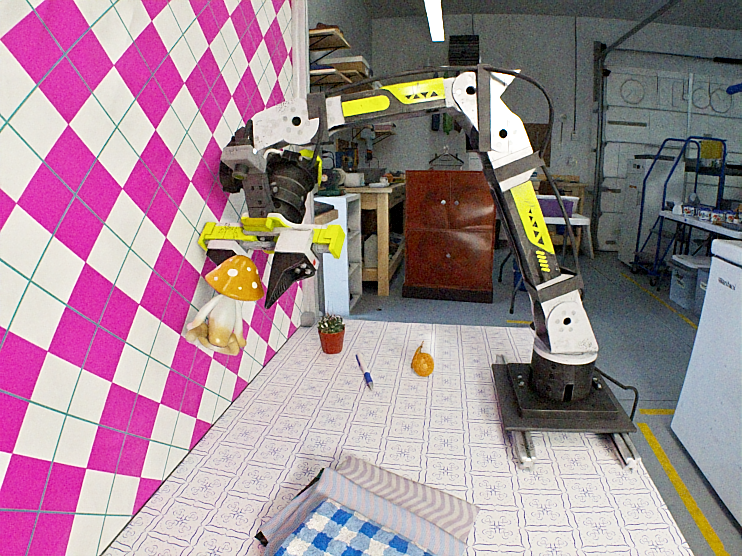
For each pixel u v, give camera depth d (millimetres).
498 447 514
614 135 4636
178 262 483
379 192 3152
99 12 314
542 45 4575
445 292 3244
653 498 393
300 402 633
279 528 376
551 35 4514
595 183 4786
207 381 554
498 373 658
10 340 259
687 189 4583
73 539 302
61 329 311
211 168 545
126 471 384
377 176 4132
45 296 294
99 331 356
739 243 1173
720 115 4222
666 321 2676
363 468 462
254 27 630
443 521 388
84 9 296
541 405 535
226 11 537
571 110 4721
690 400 1339
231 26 557
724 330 1167
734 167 3307
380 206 3219
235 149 402
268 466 488
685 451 1359
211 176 546
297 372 729
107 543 343
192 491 438
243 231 467
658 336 2436
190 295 511
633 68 4349
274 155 501
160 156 435
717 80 4111
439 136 5169
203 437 540
